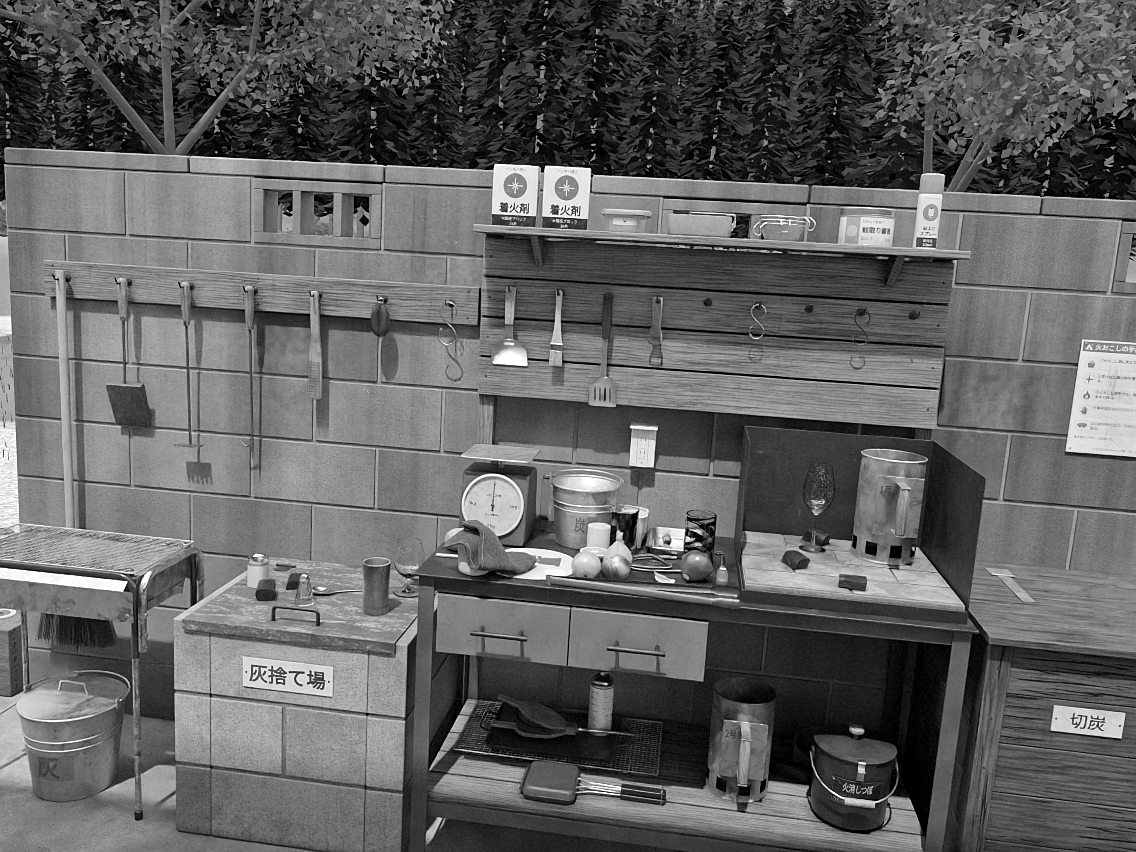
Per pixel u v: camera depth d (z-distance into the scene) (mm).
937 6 15614
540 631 2247
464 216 2695
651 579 2313
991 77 13365
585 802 2373
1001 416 2581
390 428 2827
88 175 2831
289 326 2819
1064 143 44770
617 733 2641
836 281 2510
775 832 2293
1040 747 2126
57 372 2948
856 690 2758
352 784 2417
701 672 2208
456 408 2789
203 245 2816
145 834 2491
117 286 2804
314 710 2397
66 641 3034
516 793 2394
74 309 2906
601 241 2654
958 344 2566
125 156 2805
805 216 2584
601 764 2558
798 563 2306
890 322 2507
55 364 2944
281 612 2476
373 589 2477
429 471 2832
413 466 2836
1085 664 2079
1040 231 2493
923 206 2397
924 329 2498
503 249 2618
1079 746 2110
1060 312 2518
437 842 2531
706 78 48679
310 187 2743
